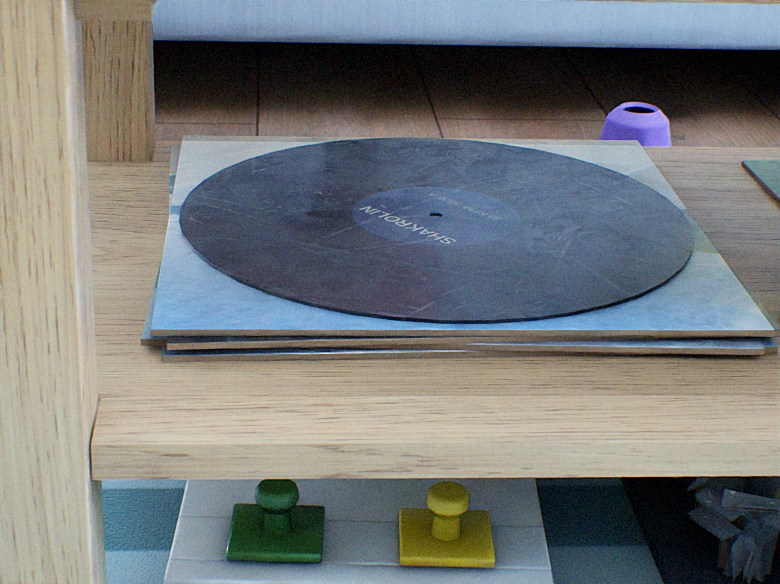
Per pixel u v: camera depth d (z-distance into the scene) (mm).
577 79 1819
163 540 861
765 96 1779
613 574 845
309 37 1549
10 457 668
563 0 1546
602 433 701
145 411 705
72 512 681
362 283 807
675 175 1045
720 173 1052
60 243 631
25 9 592
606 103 1729
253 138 1037
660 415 719
